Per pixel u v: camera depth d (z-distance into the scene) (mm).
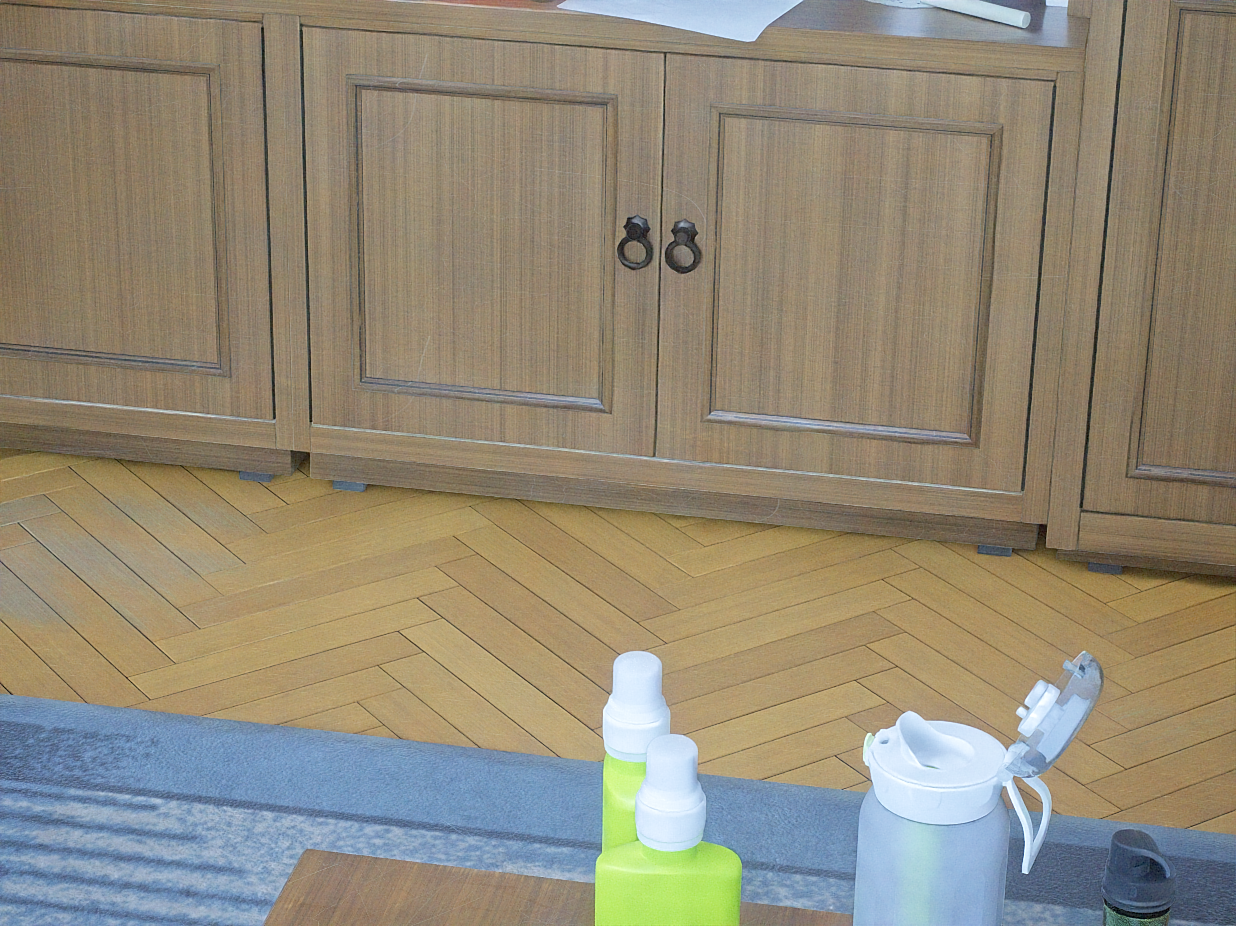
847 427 3563
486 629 3428
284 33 3506
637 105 3459
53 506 3704
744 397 3577
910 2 3480
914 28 3387
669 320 3556
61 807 3044
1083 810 3089
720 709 3268
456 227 3562
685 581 3549
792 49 3390
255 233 3615
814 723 3244
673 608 3485
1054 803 3100
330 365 3666
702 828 1826
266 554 3594
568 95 3463
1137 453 3483
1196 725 3255
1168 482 3495
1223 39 3279
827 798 3088
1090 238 3396
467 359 3627
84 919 2859
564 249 3546
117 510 3697
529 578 3548
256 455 3765
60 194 3644
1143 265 3397
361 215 3577
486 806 3061
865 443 3571
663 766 1805
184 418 3733
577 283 3560
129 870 2939
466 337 3616
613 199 3504
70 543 3611
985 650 3404
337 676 3323
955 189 3425
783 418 3575
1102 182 3367
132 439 3790
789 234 3485
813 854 2989
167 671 3324
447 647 3387
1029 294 3458
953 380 3518
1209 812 3090
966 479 3564
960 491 3571
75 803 3052
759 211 3481
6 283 3706
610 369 3590
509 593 3512
